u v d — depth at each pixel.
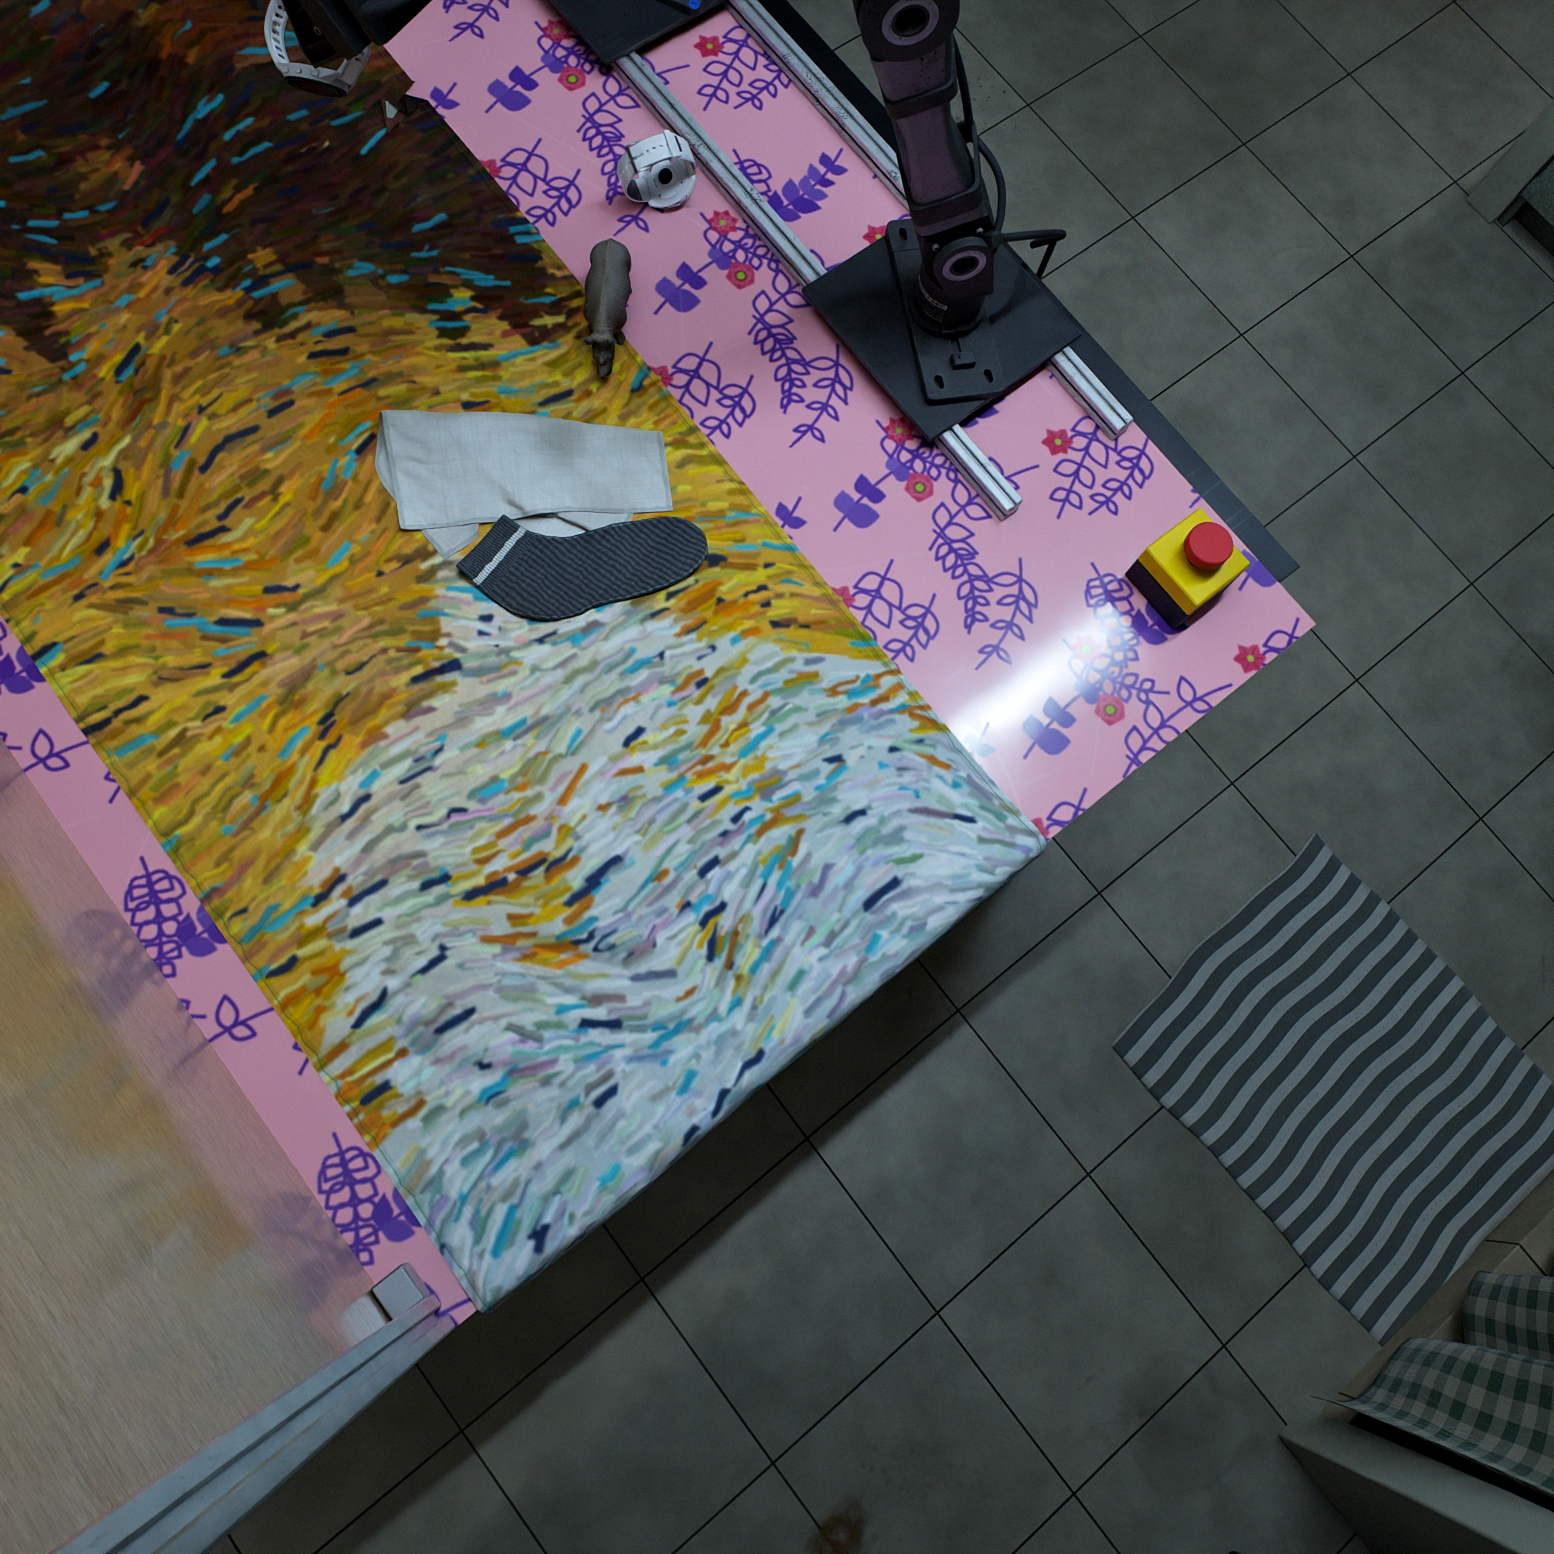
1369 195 2.393
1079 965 1.945
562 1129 0.974
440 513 1.094
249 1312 0.678
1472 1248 1.886
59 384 1.094
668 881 1.032
